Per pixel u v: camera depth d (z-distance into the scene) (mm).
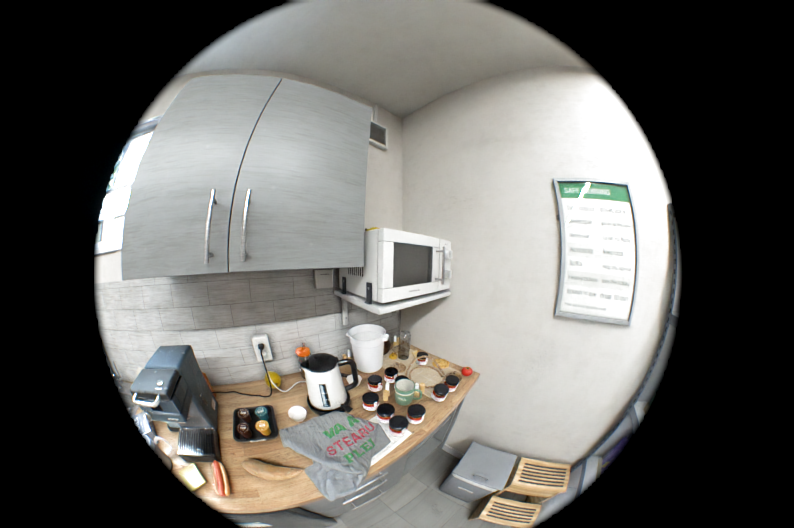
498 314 643
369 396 524
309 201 399
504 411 545
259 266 333
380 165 915
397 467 398
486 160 604
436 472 580
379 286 539
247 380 503
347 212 479
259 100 207
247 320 531
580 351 320
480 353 702
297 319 686
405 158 1007
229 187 248
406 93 688
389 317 1065
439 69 432
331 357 537
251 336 540
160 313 225
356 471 220
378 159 899
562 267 404
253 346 543
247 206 264
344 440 334
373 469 249
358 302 620
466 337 768
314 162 385
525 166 467
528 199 496
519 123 408
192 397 159
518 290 572
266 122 255
